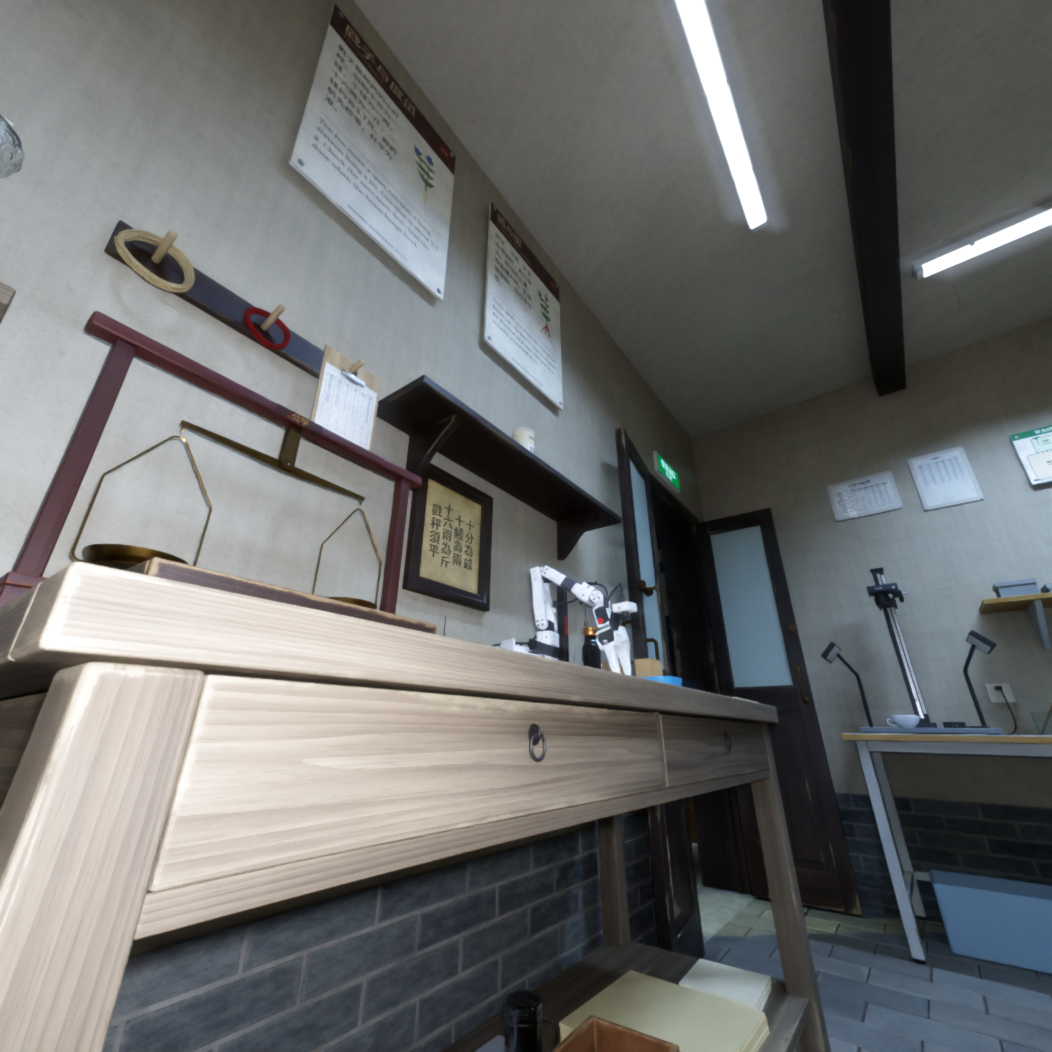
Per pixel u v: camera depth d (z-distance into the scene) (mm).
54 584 259
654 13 1619
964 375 2919
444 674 434
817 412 3350
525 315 1988
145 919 265
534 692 532
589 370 2485
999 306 2704
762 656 2834
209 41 1114
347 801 365
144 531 787
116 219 868
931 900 2333
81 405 762
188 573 347
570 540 1779
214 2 1152
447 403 1188
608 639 966
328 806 353
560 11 1613
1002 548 2573
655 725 817
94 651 252
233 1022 738
